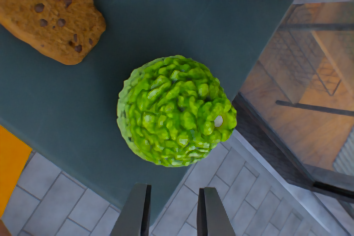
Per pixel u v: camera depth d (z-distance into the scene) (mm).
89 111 284
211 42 335
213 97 267
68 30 256
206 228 152
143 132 259
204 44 331
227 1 339
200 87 260
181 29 318
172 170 328
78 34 259
